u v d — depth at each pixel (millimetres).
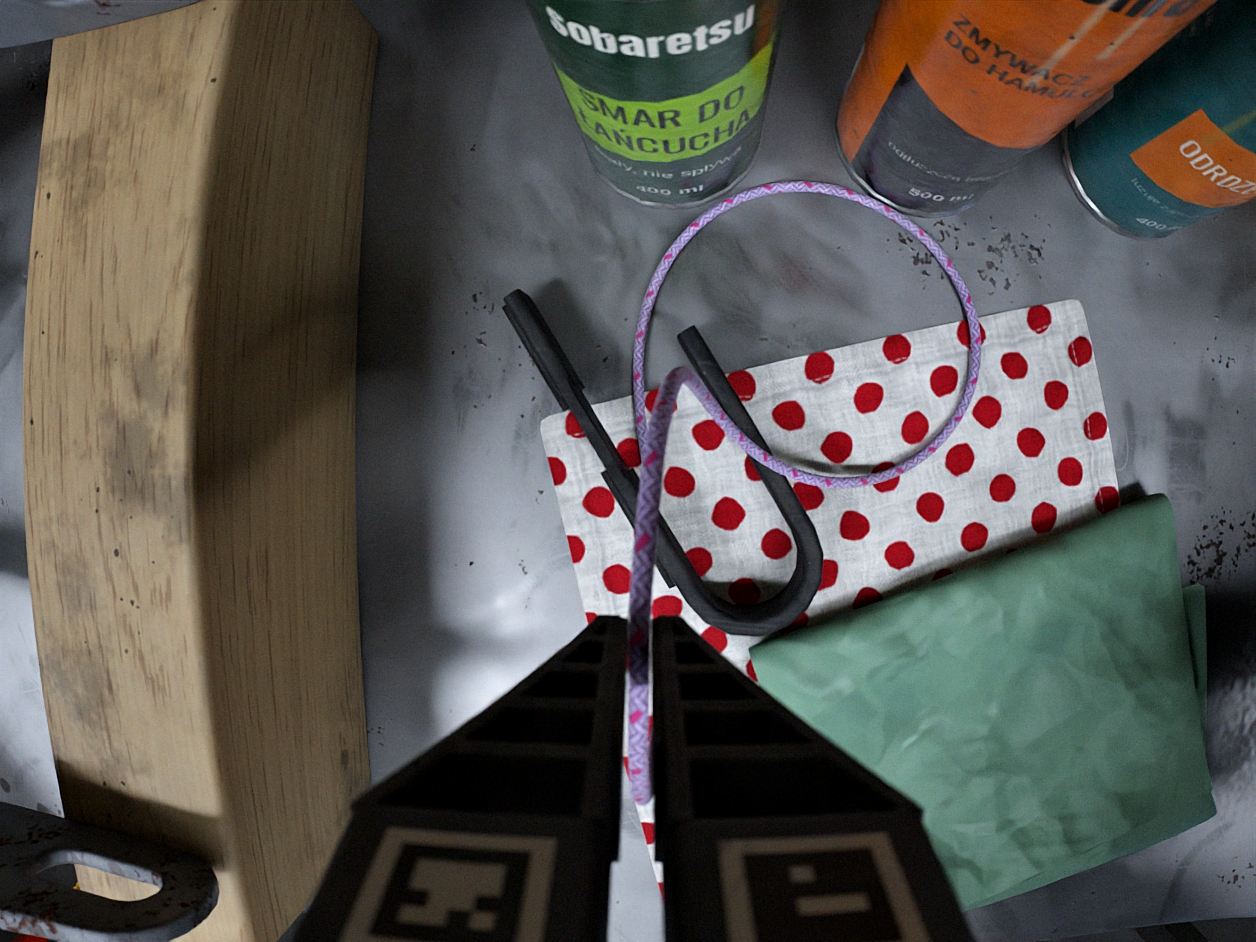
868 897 55
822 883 57
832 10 252
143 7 164
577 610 273
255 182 194
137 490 176
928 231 255
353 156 255
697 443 265
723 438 264
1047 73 136
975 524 258
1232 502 249
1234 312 245
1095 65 128
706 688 104
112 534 178
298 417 229
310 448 238
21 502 293
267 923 193
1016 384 254
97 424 176
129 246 173
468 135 266
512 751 79
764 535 265
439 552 276
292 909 209
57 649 182
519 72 263
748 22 142
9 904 144
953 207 243
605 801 70
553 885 57
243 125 183
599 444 238
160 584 177
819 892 56
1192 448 250
